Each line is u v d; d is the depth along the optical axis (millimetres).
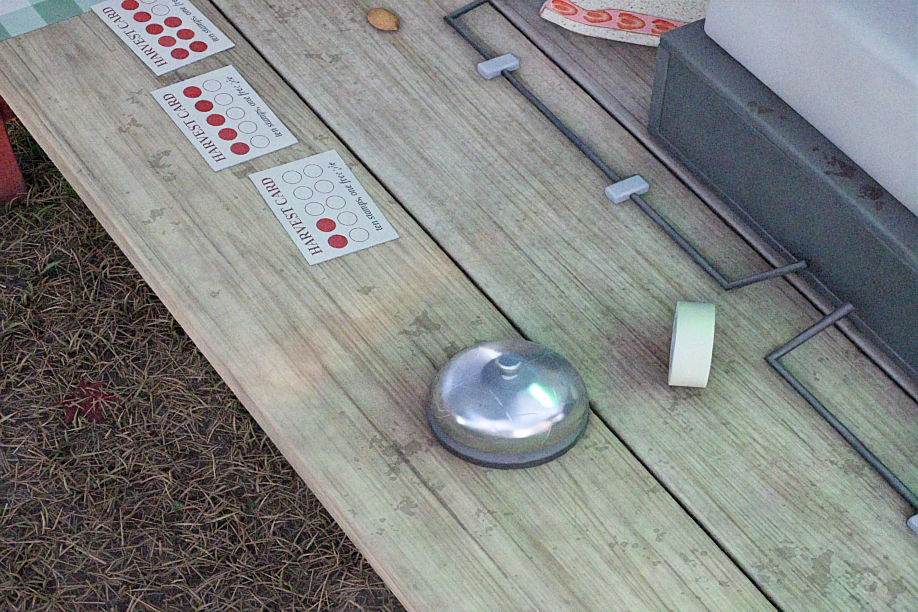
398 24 1252
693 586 986
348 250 1131
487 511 1016
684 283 1115
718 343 1087
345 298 1109
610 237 1138
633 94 1215
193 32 1251
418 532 1008
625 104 1209
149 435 1919
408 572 992
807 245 1087
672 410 1058
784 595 982
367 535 1007
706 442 1044
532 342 1046
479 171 1172
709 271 1114
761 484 1026
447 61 1234
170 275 1121
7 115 2012
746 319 1098
